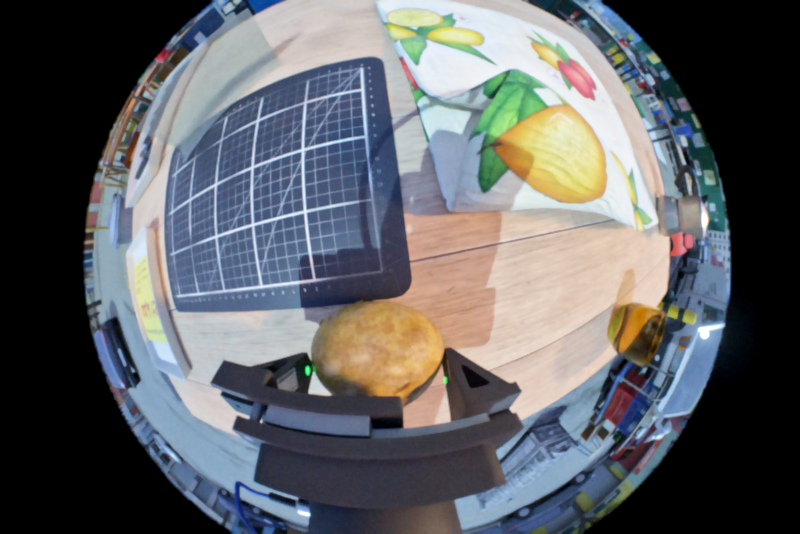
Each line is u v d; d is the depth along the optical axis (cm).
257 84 11.3
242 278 13.1
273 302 13.5
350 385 8.7
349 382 8.7
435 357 10.4
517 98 6.5
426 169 13.7
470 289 14.9
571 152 7.6
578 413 119.1
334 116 12.4
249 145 11.9
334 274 13.7
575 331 16.5
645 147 15.6
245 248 12.9
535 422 110.6
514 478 84.8
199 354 13.6
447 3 10.1
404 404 9.8
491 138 8.2
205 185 11.8
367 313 10.6
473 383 9.9
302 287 13.6
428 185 13.9
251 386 5.4
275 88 11.4
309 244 13.3
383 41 11.9
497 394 8.0
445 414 16.1
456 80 11.5
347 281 13.8
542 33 11.3
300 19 9.8
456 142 13.4
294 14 9.3
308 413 5.2
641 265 17.2
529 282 15.2
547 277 15.4
